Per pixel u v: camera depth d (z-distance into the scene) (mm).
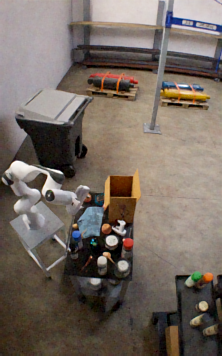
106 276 1543
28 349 1817
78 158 3827
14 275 2372
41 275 2406
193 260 2604
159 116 4911
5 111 3296
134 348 1896
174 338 1669
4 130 3342
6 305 2115
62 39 5701
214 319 1330
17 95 3633
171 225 2963
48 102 2906
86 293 2028
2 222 2867
